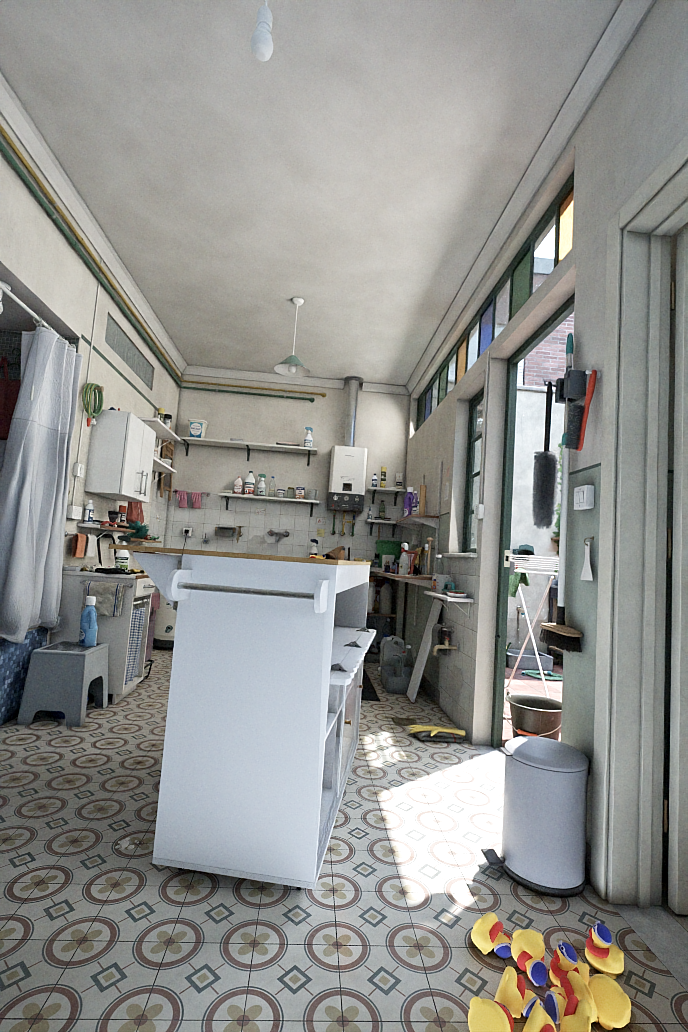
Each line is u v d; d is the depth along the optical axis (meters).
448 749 2.564
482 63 1.857
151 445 3.702
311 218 2.772
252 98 2.066
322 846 1.504
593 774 1.541
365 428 5.264
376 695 3.492
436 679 3.458
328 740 1.895
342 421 5.251
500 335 2.711
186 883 1.395
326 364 4.841
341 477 4.967
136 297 3.719
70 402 2.835
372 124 2.149
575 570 1.766
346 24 1.755
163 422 4.432
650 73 1.552
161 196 2.682
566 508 1.804
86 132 2.297
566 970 1.129
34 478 2.612
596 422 1.704
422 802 1.971
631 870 1.447
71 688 2.538
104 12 1.772
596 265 1.782
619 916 1.386
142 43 1.872
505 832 1.568
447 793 2.065
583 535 1.731
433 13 1.701
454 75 1.910
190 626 1.437
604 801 1.478
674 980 1.176
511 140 2.179
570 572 1.798
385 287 3.414
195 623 1.436
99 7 1.757
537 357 8.455
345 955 1.181
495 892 1.451
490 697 2.690
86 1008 1.001
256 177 2.499
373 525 5.185
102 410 3.239
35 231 2.457
